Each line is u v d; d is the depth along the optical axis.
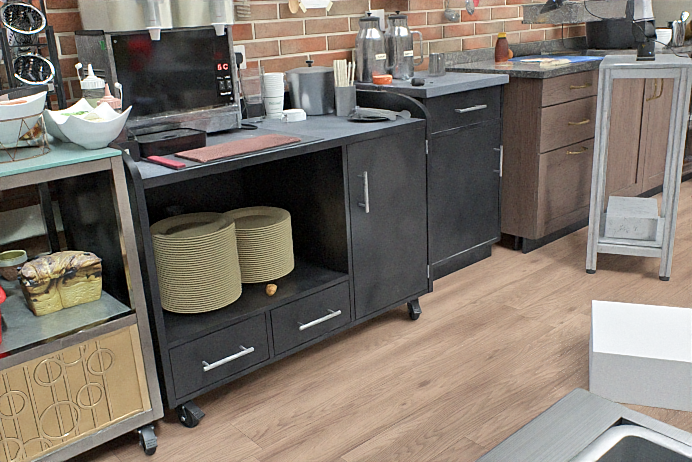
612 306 2.234
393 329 2.508
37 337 1.635
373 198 2.262
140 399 1.817
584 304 2.627
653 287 2.744
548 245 3.274
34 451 1.649
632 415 0.452
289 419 1.989
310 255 2.405
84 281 1.801
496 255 3.182
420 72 3.161
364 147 2.185
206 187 2.532
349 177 2.169
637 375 1.938
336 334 2.494
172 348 1.864
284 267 2.237
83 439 1.719
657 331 2.053
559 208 3.184
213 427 1.971
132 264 1.707
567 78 2.982
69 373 1.667
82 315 1.744
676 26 3.674
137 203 1.698
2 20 1.836
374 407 2.026
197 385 1.943
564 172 3.146
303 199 2.351
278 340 2.113
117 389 1.764
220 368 1.985
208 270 1.969
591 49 3.830
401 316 2.610
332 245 2.289
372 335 2.471
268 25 2.631
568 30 4.027
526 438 0.437
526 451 0.425
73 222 2.125
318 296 2.188
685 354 1.915
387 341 2.421
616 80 3.273
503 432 1.875
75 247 2.174
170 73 2.068
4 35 1.822
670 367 1.899
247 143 2.015
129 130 1.910
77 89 2.201
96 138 1.617
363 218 2.250
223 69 2.184
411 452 1.813
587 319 2.503
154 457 1.850
